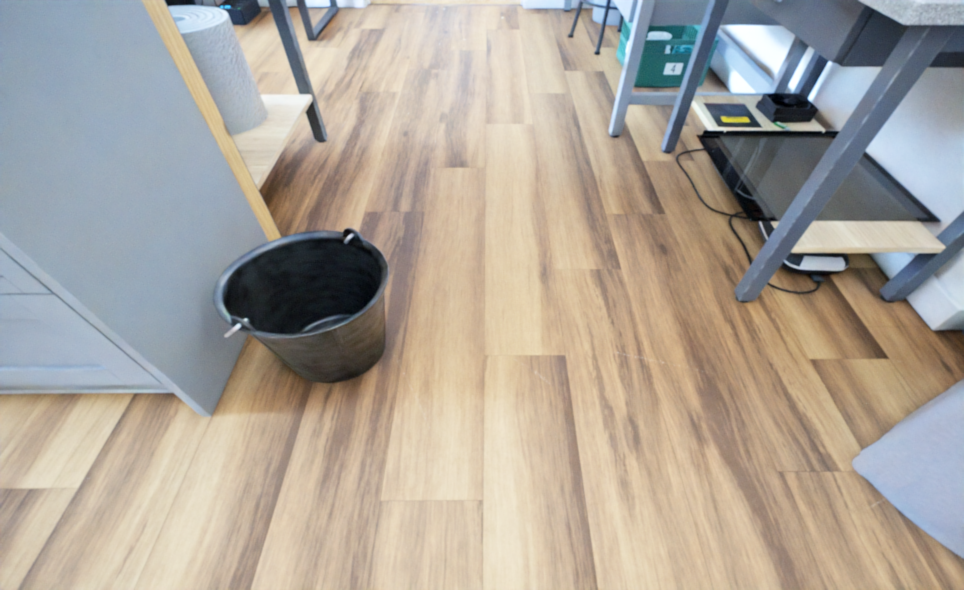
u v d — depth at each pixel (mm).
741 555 808
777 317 1183
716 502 869
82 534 823
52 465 907
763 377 1059
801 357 1098
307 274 1058
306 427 965
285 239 989
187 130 902
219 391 1009
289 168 1643
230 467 907
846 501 873
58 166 632
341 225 1424
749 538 827
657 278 1276
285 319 1074
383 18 2791
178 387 876
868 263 1326
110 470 901
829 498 876
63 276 639
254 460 917
